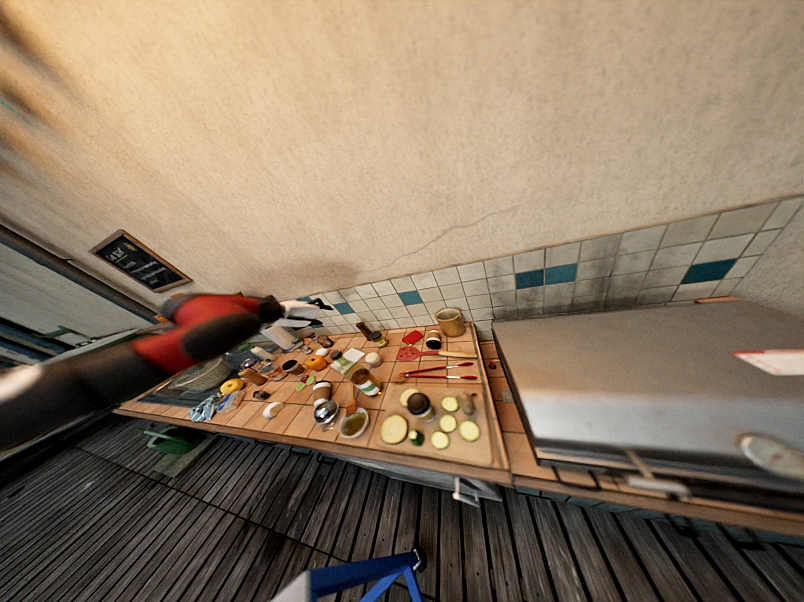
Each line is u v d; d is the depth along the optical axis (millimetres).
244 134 539
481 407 485
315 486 1053
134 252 965
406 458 439
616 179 473
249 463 1291
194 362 249
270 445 710
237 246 832
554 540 682
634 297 656
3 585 1044
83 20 438
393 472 698
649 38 337
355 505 930
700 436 297
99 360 192
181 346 234
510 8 339
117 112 554
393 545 782
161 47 447
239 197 673
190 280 1044
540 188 511
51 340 2482
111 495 1367
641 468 299
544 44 358
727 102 369
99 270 1147
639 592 561
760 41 322
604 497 403
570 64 369
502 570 657
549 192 513
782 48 323
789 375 313
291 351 1112
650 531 646
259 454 1333
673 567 580
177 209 751
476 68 391
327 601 699
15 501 1572
